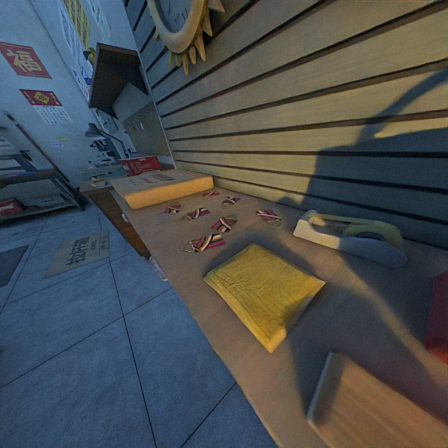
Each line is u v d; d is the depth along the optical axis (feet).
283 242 0.926
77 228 5.829
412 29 0.554
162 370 2.019
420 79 0.594
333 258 0.783
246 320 0.519
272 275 0.683
